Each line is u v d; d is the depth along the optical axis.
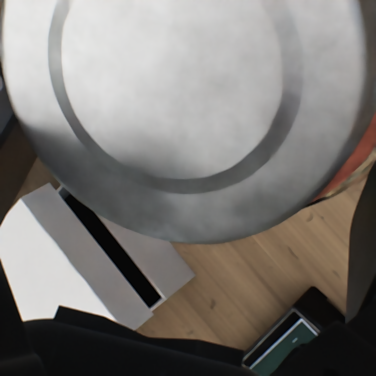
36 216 0.436
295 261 0.435
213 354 0.137
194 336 0.500
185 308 0.495
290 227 0.428
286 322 0.428
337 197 0.405
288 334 0.430
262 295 0.457
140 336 0.137
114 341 0.134
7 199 0.180
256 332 0.470
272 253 0.442
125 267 0.491
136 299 0.445
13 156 0.177
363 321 0.145
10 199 0.183
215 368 0.134
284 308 0.452
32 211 0.436
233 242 0.454
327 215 0.413
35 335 0.133
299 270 0.436
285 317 0.427
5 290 0.131
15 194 0.187
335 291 0.428
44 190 0.448
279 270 0.443
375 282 0.160
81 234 0.446
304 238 0.426
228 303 0.474
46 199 0.445
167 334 0.513
